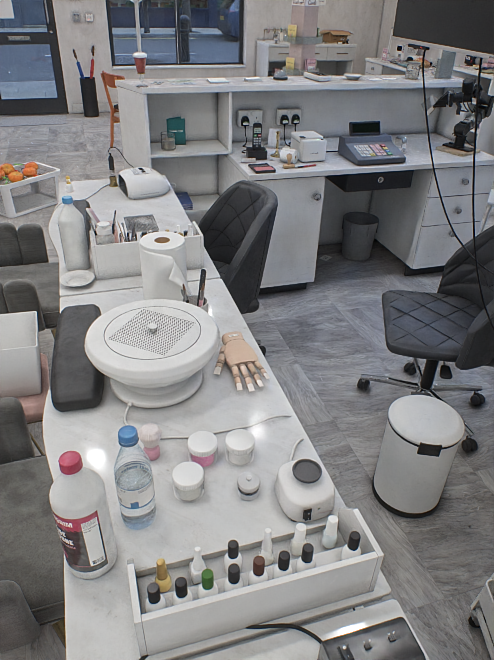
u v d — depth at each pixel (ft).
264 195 7.325
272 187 9.138
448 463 5.805
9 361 5.311
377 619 2.712
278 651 2.569
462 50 4.676
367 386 8.052
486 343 6.056
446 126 11.444
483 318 5.896
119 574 2.882
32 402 5.565
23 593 3.737
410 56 22.469
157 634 2.447
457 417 5.825
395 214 11.394
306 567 2.683
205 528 3.142
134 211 7.354
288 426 3.882
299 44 15.407
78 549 2.685
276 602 2.602
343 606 2.767
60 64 22.859
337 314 9.990
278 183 9.130
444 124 11.498
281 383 8.237
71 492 2.522
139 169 7.942
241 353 4.438
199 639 2.582
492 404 7.945
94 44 22.830
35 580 3.817
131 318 4.163
